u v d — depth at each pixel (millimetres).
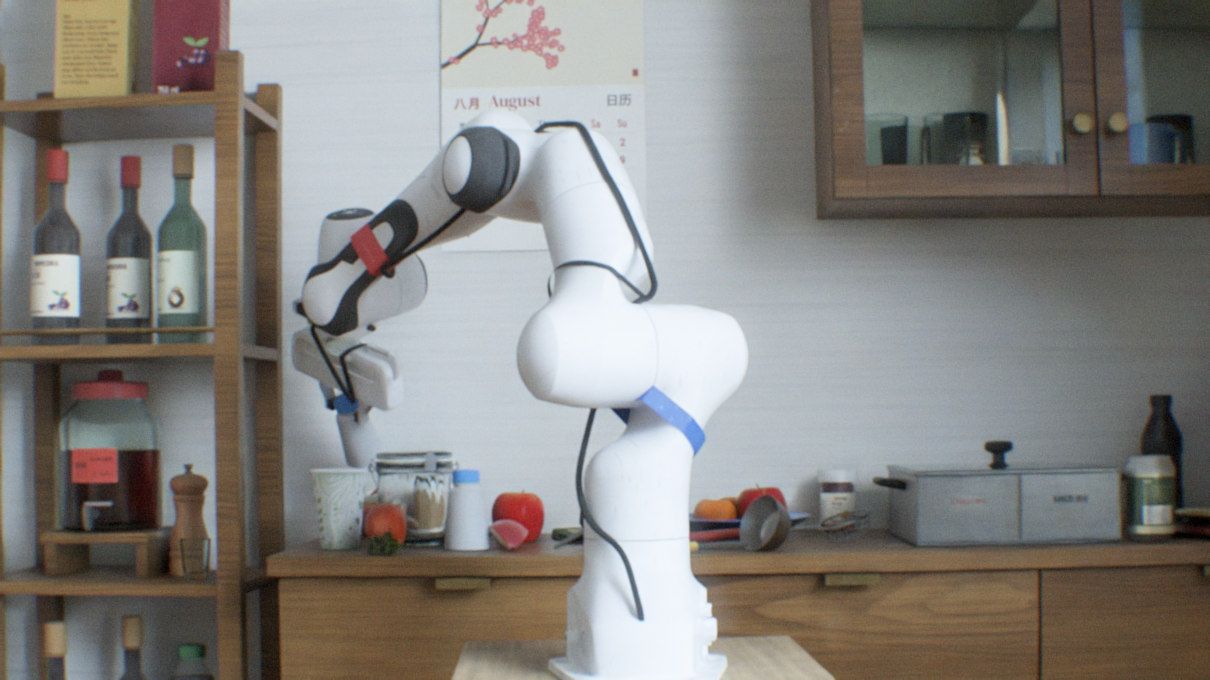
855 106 2329
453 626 2199
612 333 1725
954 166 2320
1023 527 2223
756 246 2612
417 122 2643
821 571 2167
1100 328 2583
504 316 2626
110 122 2483
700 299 2613
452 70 2638
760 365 2605
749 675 1711
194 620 2631
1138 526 2206
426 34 2647
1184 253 2581
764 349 2606
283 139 2652
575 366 1708
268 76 2657
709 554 2177
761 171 2616
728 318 1810
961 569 2159
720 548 2223
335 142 2648
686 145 2623
